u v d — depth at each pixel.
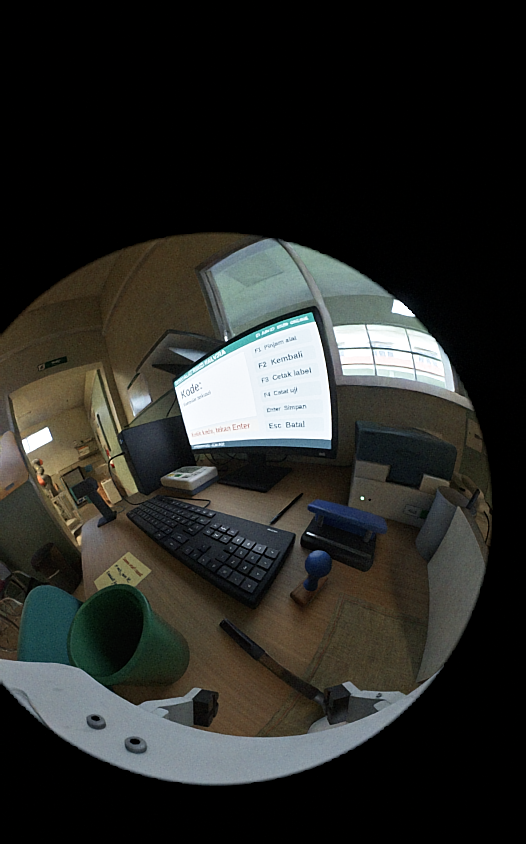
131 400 1.175
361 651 0.076
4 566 0.633
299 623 0.129
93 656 0.074
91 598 0.102
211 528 0.278
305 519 0.269
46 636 0.094
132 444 0.496
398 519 0.175
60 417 2.886
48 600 0.148
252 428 0.351
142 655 0.063
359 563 0.147
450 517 0.061
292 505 0.317
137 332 0.645
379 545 0.165
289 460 0.582
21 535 0.862
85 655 0.067
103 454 3.822
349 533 0.190
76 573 1.209
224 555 0.212
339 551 0.172
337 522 0.201
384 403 0.239
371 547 0.155
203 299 0.327
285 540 0.212
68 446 3.342
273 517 0.298
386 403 0.234
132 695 0.081
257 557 0.196
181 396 0.458
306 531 0.222
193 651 0.128
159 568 0.248
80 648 0.068
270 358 0.220
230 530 0.257
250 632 0.136
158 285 0.313
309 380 0.201
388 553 0.147
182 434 0.638
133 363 0.871
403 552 0.134
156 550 0.291
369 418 0.298
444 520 0.071
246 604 0.157
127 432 0.470
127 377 1.030
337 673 0.070
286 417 0.277
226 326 0.419
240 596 0.158
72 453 3.492
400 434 0.125
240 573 0.184
